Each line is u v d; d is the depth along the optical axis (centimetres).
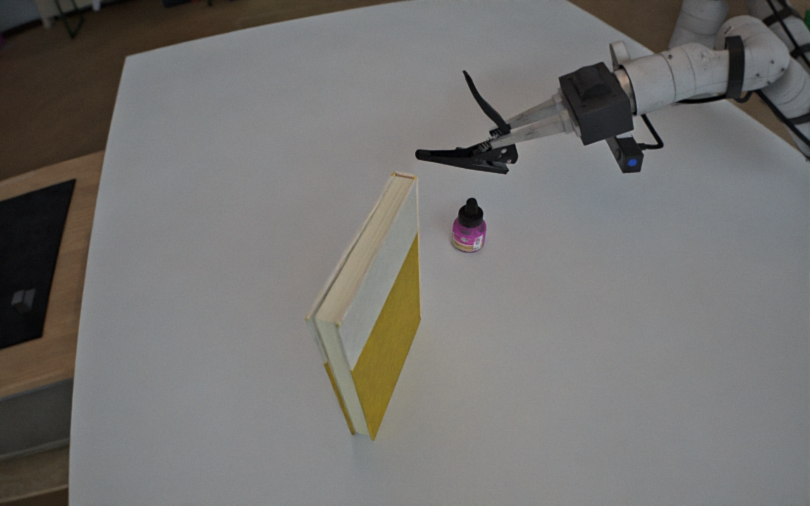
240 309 60.1
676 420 49.2
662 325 57.7
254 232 69.7
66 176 99.3
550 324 58.1
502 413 50.4
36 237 85.1
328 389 52.5
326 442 48.4
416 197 42.5
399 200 39.0
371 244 35.6
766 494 43.1
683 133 87.0
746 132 87.8
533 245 67.3
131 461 46.5
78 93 281.3
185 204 74.4
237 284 63.0
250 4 376.1
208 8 375.3
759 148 84.2
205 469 46.3
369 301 35.2
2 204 92.5
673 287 61.8
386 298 39.8
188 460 46.8
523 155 82.1
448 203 73.7
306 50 112.7
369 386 41.3
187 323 58.7
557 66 105.5
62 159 230.4
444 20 124.5
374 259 34.1
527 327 57.8
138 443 47.9
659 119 90.3
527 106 93.3
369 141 85.5
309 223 70.9
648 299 60.5
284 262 65.6
